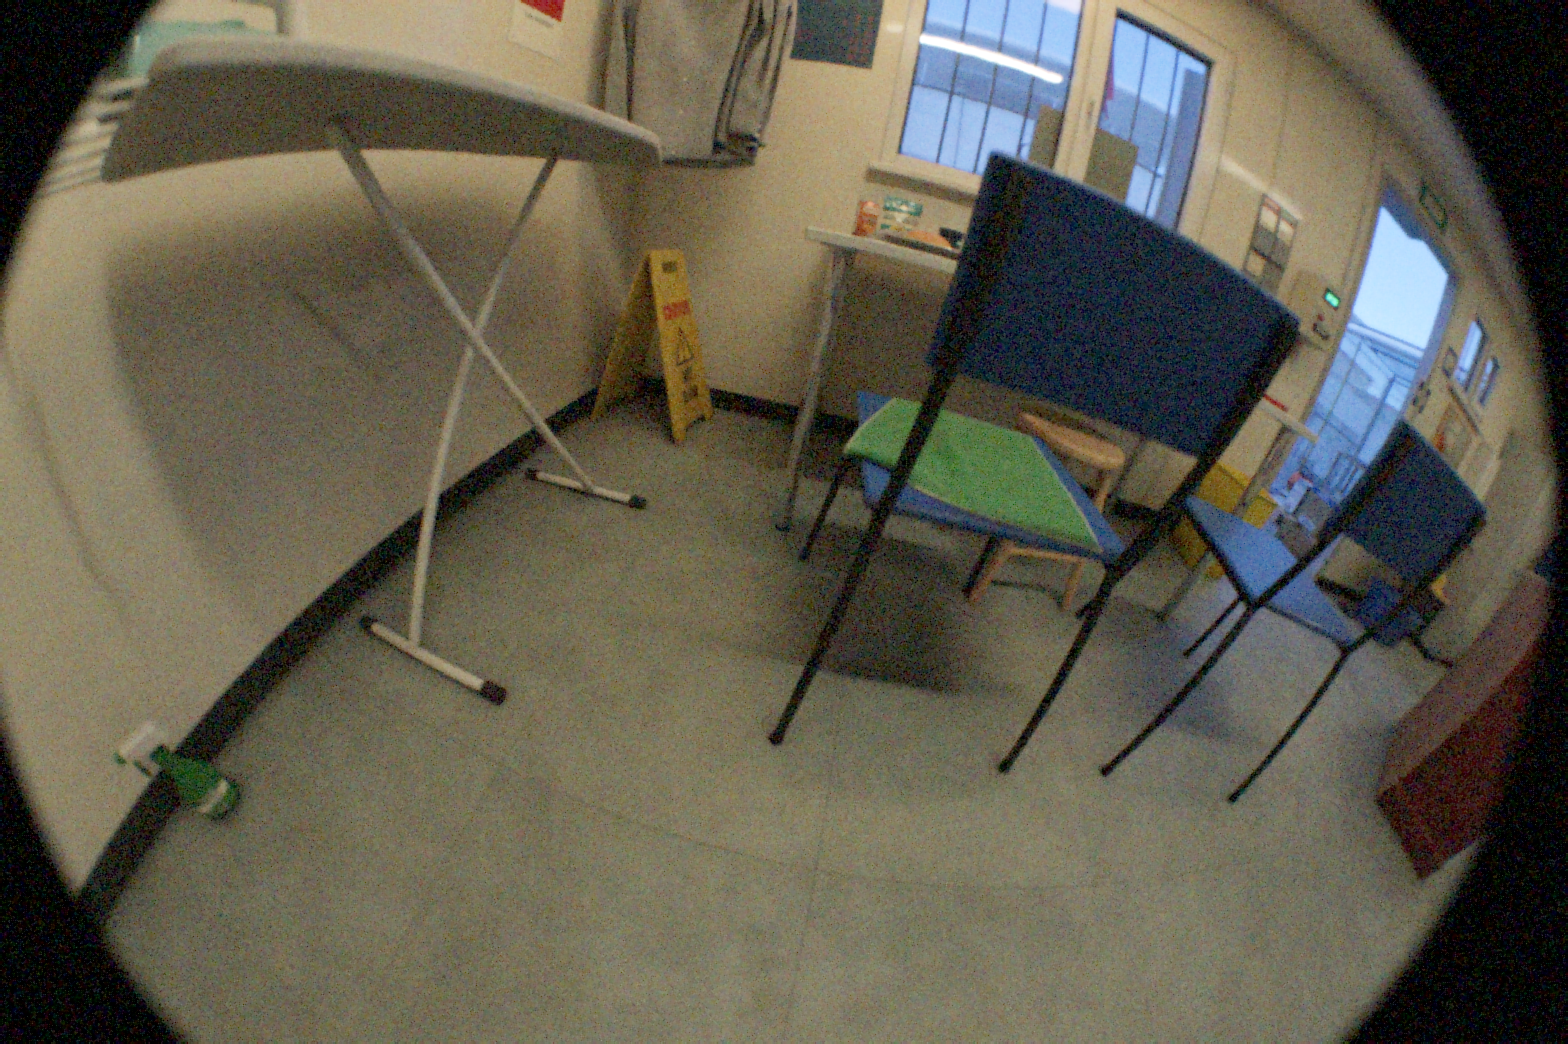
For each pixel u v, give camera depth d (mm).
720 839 543
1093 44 728
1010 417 1539
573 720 659
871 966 402
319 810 393
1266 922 306
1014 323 332
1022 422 936
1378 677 841
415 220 627
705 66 832
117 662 203
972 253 303
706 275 1499
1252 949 275
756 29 760
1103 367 334
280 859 303
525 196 897
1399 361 1556
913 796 629
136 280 175
